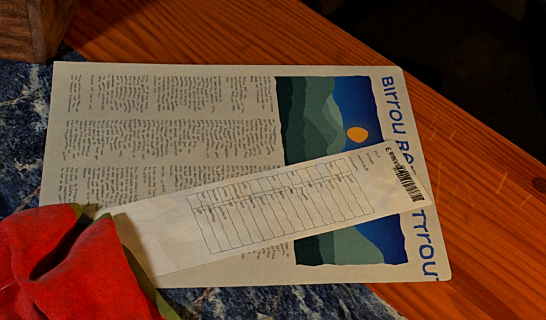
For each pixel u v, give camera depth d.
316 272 0.666
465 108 1.925
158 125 0.753
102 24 0.834
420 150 0.751
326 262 0.672
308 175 0.727
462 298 0.659
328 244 0.683
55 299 0.596
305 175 0.727
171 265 0.663
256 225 0.690
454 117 0.779
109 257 0.640
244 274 0.662
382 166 0.737
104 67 0.788
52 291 0.600
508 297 0.662
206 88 0.785
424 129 0.768
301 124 0.763
